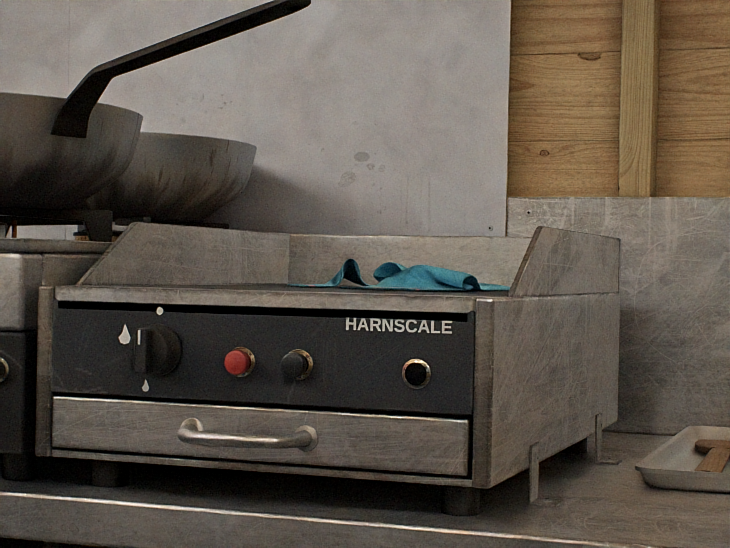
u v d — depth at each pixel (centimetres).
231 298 116.6
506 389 113.4
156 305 118.9
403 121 187.6
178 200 170.9
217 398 117.1
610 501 124.0
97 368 120.8
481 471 109.5
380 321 112.2
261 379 115.7
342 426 113.2
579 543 106.0
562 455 154.4
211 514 116.1
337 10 190.7
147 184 166.5
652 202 176.7
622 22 178.4
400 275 141.5
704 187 179.3
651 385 176.7
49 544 198.0
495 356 110.0
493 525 111.0
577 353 139.2
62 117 131.6
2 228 141.8
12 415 123.6
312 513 114.6
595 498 125.4
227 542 115.7
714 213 174.1
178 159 166.9
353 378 113.0
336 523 112.5
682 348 175.4
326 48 191.2
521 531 108.7
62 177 136.6
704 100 179.3
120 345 120.1
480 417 109.5
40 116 131.2
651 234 176.7
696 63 179.7
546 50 186.1
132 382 119.7
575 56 184.8
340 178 190.6
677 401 175.6
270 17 115.3
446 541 109.4
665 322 176.1
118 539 119.0
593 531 109.4
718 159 178.8
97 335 120.8
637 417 177.3
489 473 109.4
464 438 109.8
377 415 112.2
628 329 177.7
